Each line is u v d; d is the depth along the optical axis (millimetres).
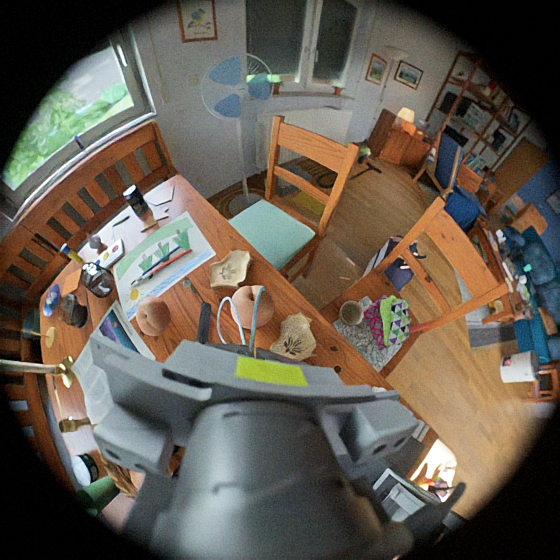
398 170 2169
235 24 351
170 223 456
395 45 789
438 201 387
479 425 693
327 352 341
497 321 1039
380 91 1501
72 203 495
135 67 332
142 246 419
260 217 823
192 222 459
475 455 558
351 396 74
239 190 1588
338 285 1230
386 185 1876
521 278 893
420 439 216
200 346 87
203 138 968
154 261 401
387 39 699
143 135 597
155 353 309
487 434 627
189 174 1131
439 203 387
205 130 924
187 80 536
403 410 59
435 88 1114
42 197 318
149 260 401
